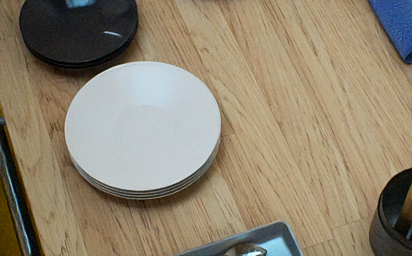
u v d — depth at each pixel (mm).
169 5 926
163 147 804
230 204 796
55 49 864
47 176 814
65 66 862
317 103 857
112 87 833
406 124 843
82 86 869
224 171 815
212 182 809
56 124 845
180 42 899
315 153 826
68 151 828
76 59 853
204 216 790
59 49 865
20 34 906
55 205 797
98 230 783
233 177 812
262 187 806
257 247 763
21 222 1568
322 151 827
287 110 852
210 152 788
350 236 778
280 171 815
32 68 882
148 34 905
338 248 772
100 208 795
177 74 837
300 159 822
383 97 860
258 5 926
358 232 780
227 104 857
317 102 857
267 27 909
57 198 801
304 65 882
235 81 872
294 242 748
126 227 784
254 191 804
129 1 894
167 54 891
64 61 850
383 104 856
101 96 827
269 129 840
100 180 772
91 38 880
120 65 841
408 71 877
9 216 1814
